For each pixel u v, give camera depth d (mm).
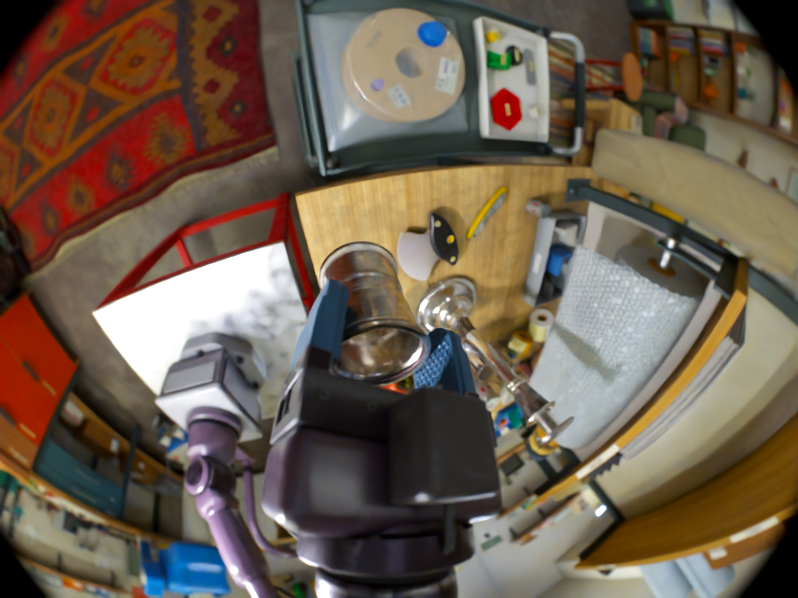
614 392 342
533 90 422
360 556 50
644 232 353
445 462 62
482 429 77
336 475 63
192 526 814
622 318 299
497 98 411
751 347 155
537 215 424
